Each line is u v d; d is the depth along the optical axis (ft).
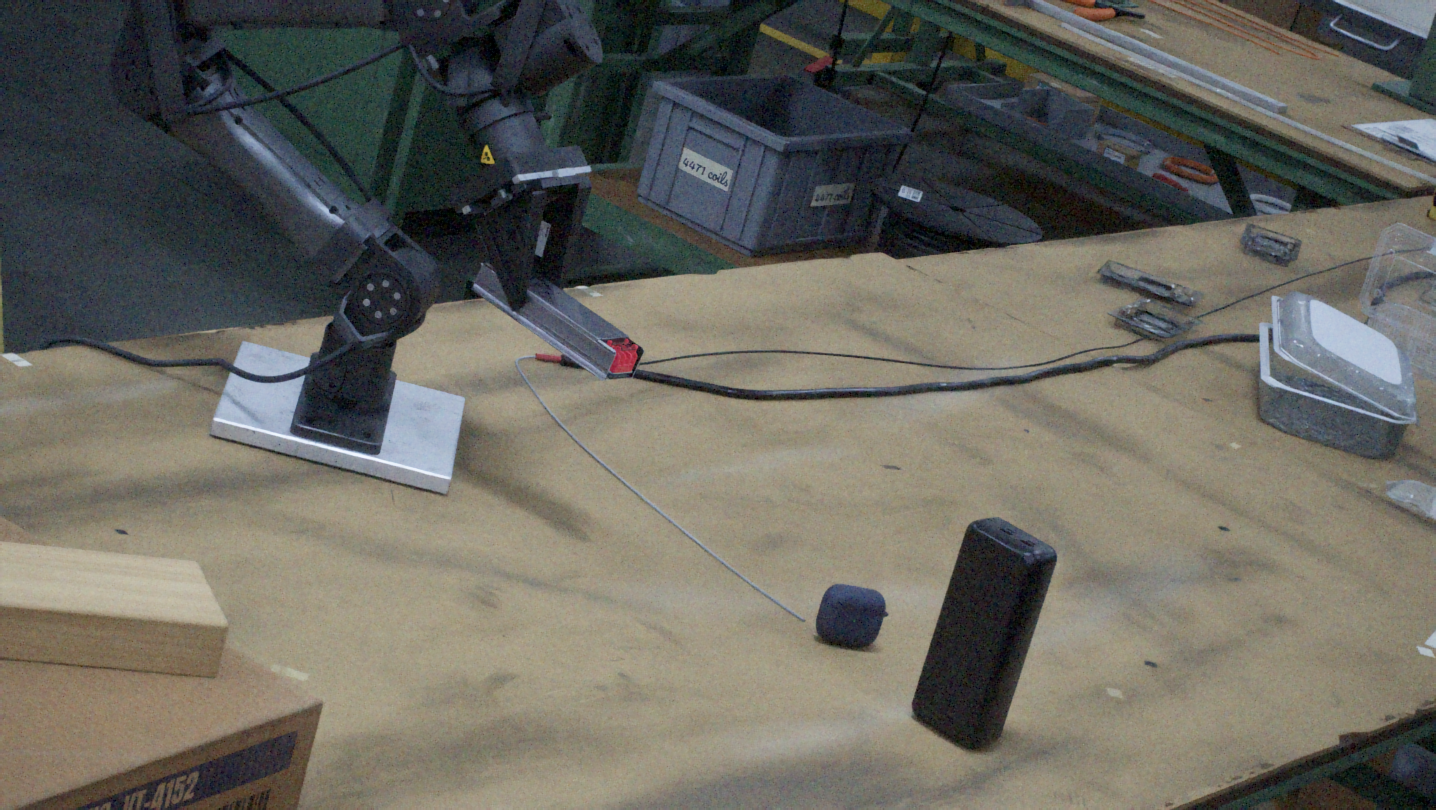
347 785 7.554
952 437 10.920
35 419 9.018
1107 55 17.367
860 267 12.437
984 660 8.568
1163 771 8.860
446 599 8.650
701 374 10.831
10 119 21.184
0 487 8.547
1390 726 9.625
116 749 6.578
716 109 19.552
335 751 7.693
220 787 6.818
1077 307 12.870
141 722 6.710
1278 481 11.411
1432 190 16.608
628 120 22.007
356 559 8.731
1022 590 8.486
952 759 8.571
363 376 9.420
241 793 6.893
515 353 10.539
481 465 9.581
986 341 12.001
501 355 10.487
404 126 20.435
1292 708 9.520
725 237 19.652
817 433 10.603
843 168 19.933
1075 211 26.194
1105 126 26.613
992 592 8.537
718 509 9.760
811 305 11.838
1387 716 9.657
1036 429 11.229
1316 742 9.332
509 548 9.073
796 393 10.834
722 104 20.336
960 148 27.072
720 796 8.014
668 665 8.640
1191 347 12.782
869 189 20.243
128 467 8.887
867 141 19.940
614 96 22.068
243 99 9.205
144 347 9.728
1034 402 11.495
